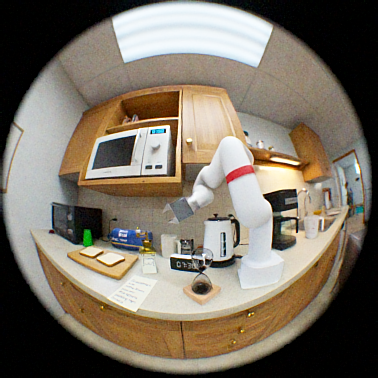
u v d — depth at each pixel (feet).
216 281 0.890
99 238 2.054
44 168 1.074
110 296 0.457
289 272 0.572
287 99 1.998
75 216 1.340
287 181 2.829
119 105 2.203
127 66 1.455
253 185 0.699
